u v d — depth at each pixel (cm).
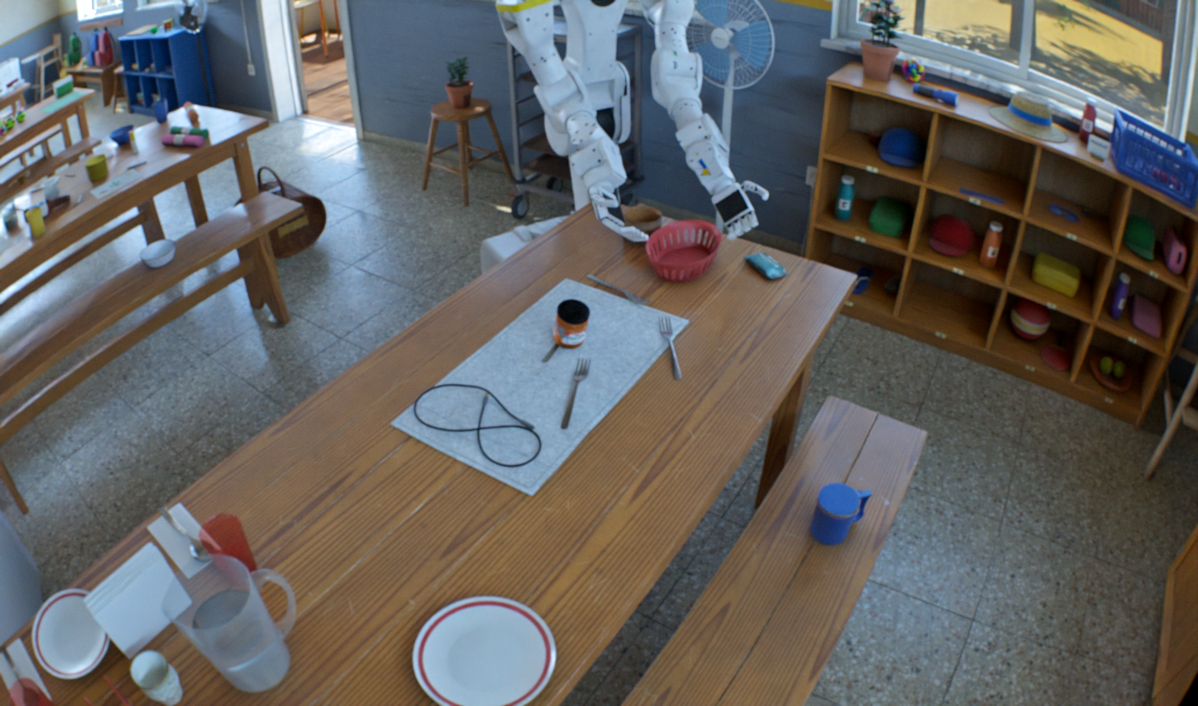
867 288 286.4
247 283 293.7
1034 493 203.3
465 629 96.7
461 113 355.9
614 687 164.0
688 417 132.2
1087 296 229.3
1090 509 193.4
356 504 116.4
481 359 146.8
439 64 388.7
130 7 569.5
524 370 143.7
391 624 97.8
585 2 189.6
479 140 401.0
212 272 327.9
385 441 128.5
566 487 119.3
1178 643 121.1
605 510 115.2
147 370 266.6
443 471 122.5
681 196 345.2
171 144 266.1
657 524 112.5
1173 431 187.2
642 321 156.2
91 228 230.6
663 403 135.4
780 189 313.0
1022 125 209.2
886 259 296.2
